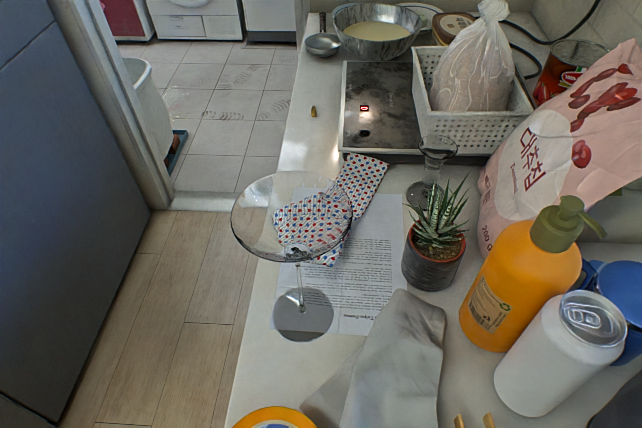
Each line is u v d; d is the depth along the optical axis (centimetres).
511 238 40.3
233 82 255.0
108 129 144.3
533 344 38.0
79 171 129.6
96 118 137.3
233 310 151.9
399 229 63.4
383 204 66.9
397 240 62.0
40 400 116.3
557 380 37.5
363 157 70.8
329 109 84.6
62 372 125.1
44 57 113.0
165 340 144.7
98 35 131.0
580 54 73.9
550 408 42.8
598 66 51.4
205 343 143.7
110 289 149.2
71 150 125.5
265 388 48.2
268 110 234.6
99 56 131.9
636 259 58.9
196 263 166.1
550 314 36.1
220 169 202.7
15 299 106.1
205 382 134.9
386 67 86.8
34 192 111.2
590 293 36.4
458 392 47.4
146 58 277.0
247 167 203.3
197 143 216.4
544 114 52.9
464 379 48.4
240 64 269.2
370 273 58.2
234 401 47.3
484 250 56.3
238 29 281.8
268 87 250.4
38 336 114.6
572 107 50.6
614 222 57.5
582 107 48.9
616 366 49.0
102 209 142.5
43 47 112.5
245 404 47.0
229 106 238.0
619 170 41.8
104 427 126.5
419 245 54.1
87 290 135.8
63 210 122.9
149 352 142.0
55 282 120.6
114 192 149.5
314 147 76.7
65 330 125.7
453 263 51.4
